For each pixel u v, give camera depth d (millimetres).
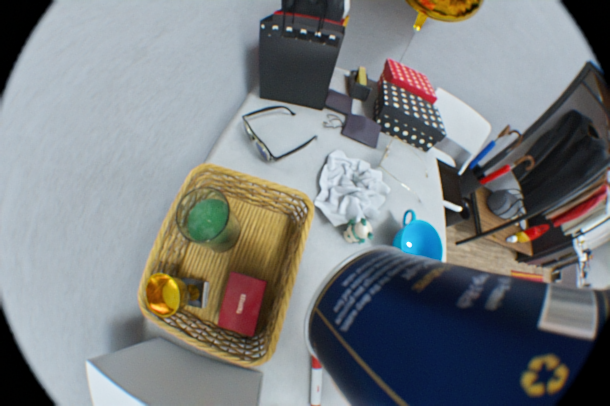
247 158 379
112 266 169
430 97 454
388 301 54
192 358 194
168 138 254
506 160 919
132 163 189
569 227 517
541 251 922
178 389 108
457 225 1308
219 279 274
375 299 58
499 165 993
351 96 519
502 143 828
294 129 431
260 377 207
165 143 251
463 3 225
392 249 96
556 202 400
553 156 461
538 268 1332
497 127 759
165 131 241
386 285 61
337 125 460
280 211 337
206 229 251
